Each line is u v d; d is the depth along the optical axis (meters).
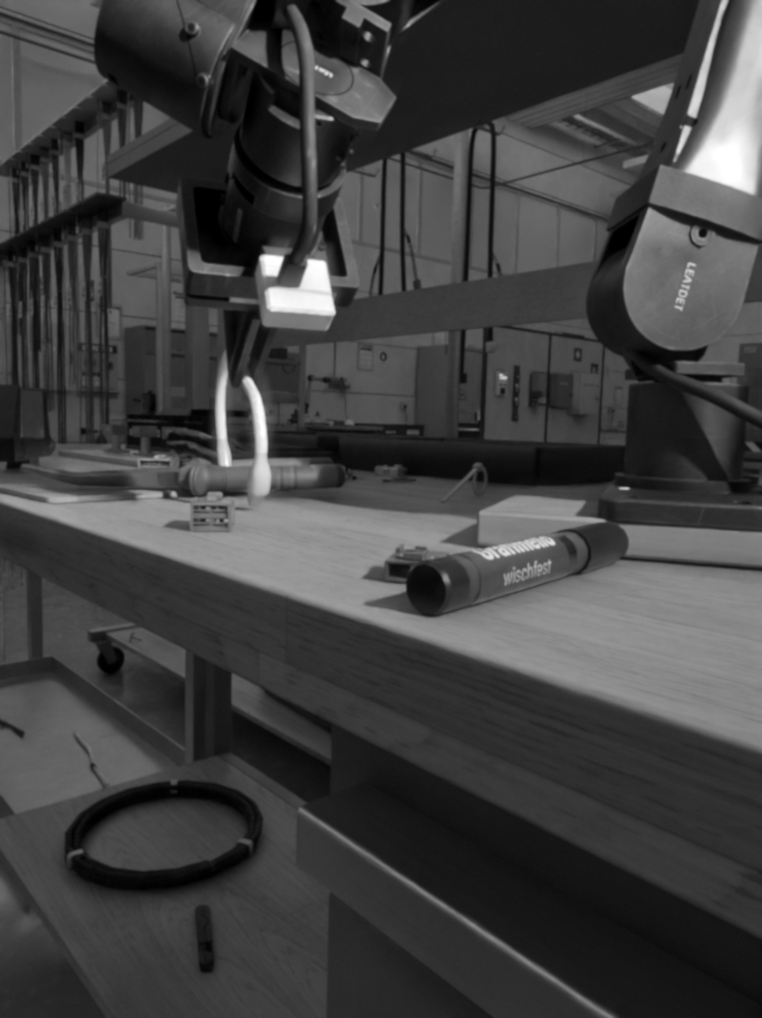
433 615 0.242
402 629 0.229
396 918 0.252
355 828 0.279
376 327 1.309
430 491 0.686
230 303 0.457
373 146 1.253
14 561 0.509
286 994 1.008
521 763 0.195
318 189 0.410
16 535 0.503
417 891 0.245
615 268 0.405
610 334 0.426
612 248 0.436
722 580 0.314
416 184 10.188
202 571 0.317
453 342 1.770
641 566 0.341
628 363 0.438
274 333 0.482
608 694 0.177
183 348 7.699
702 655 0.208
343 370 9.636
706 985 0.205
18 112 6.982
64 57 7.209
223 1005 0.986
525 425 8.301
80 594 0.422
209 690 1.715
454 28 0.872
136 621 0.368
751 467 4.064
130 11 0.357
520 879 0.250
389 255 9.940
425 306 1.219
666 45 0.898
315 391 9.388
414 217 10.221
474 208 10.939
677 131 0.395
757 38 0.381
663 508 0.346
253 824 1.379
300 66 0.344
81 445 1.457
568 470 0.805
